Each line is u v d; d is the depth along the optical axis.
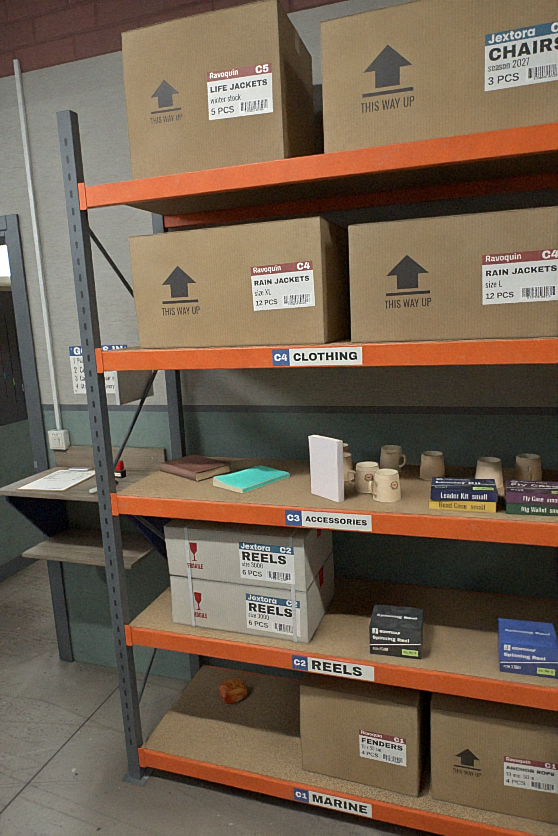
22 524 4.029
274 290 1.675
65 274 2.505
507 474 1.954
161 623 2.038
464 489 1.631
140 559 2.364
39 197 2.475
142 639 2.009
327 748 1.929
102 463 1.920
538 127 1.350
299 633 1.871
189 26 1.615
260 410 2.334
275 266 1.661
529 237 1.448
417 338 1.576
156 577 2.652
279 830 1.902
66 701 2.604
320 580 1.987
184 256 1.751
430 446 2.145
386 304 1.582
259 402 2.329
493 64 1.380
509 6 1.349
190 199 1.950
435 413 2.116
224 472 2.134
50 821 1.977
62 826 1.956
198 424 2.435
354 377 2.187
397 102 1.467
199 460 2.216
